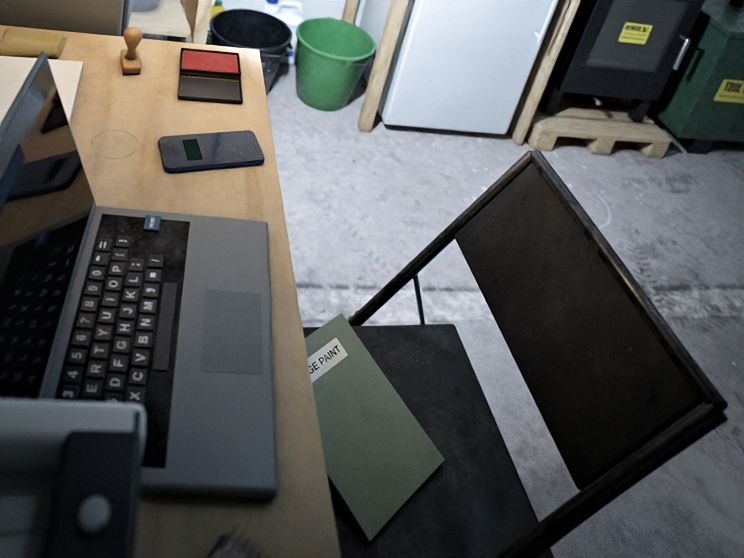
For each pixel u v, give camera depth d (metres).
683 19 2.471
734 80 2.568
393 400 0.968
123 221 0.809
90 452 0.380
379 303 1.136
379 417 0.940
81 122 0.986
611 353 0.791
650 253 2.125
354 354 0.998
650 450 0.701
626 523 1.348
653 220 2.287
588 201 2.318
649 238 2.194
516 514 0.888
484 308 1.796
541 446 1.453
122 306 0.701
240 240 0.818
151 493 0.554
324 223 1.968
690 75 2.632
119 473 0.373
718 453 1.531
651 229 2.239
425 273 1.870
